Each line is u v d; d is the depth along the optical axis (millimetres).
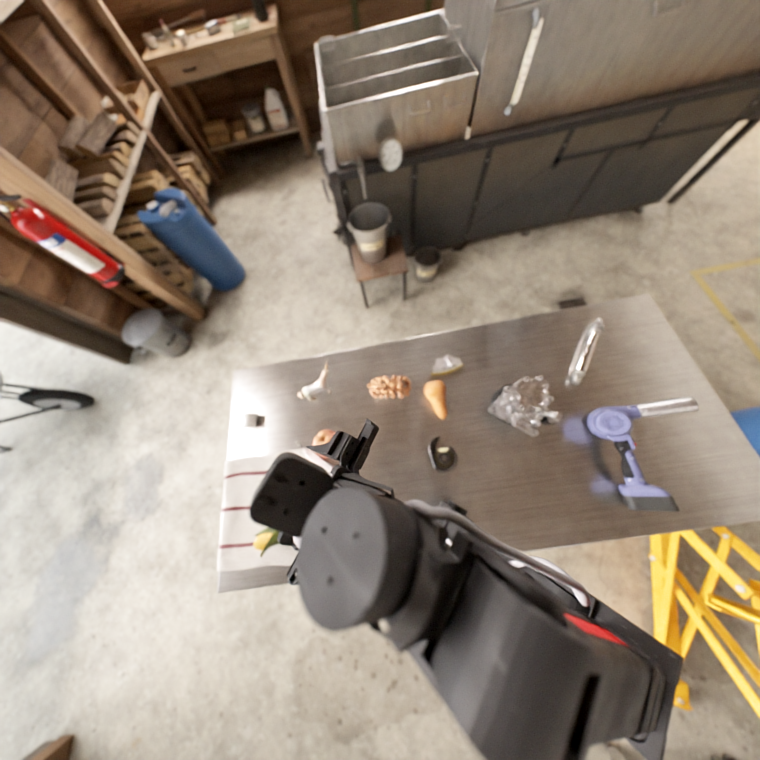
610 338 737
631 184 1688
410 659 1183
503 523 607
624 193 1745
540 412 584
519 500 620
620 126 1354
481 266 1928
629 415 593
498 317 1758
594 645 124
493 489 635
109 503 1616
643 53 1115
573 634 110
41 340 2200
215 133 2465
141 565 1464
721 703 1024
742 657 865
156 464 1672
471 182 1518
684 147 1510
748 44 1137
